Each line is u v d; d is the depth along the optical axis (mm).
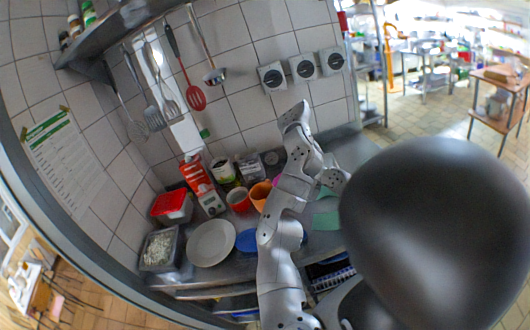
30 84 204
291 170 323
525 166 810
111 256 395
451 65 2194
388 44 2853
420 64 3760
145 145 740
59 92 331
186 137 759
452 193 53
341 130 838
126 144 667
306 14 588
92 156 459
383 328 117
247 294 764
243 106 737
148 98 647
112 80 497
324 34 635
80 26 292
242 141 812
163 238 552
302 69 620
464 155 59
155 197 767
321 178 460
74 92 400
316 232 509
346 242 106
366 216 86
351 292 179
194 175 698
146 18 462
